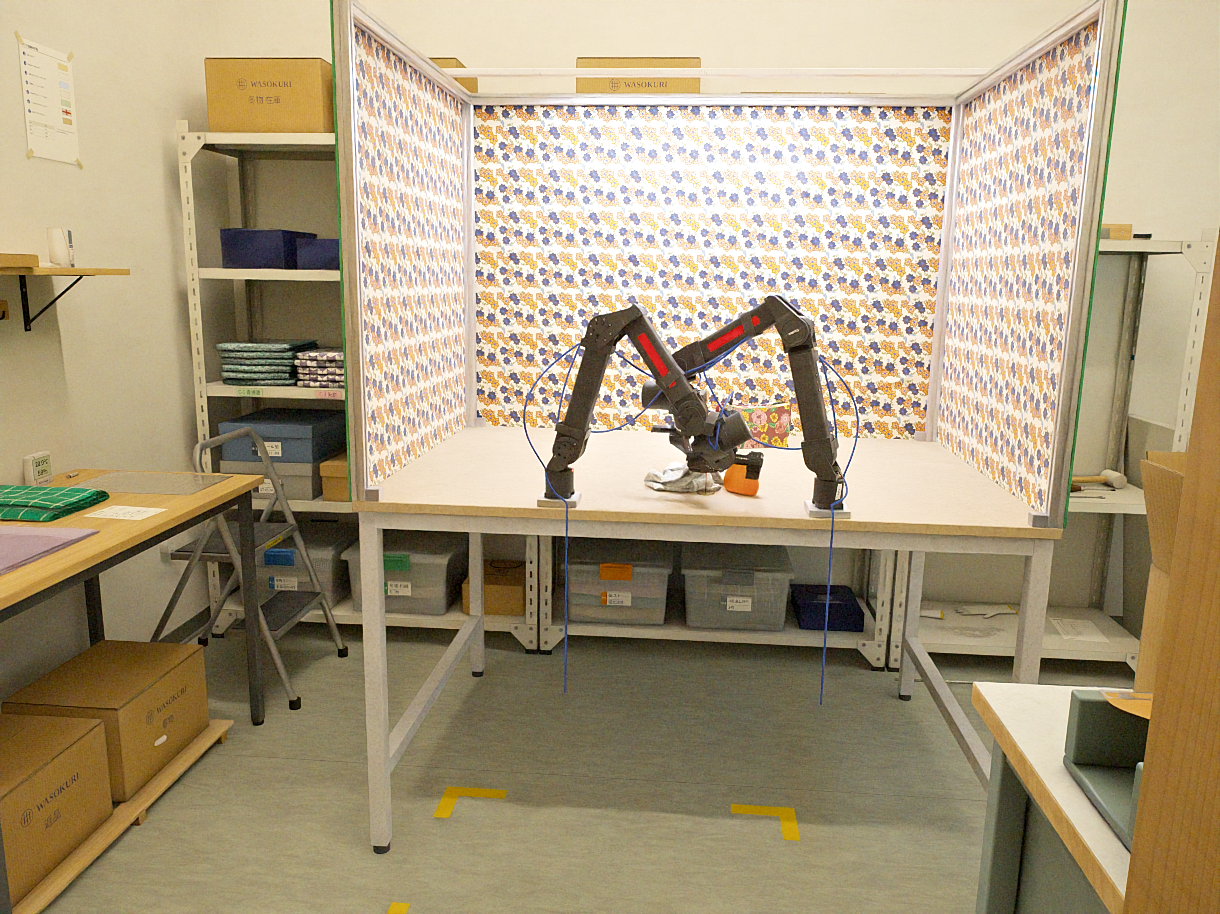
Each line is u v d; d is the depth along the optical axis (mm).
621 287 2843
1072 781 897
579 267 2842
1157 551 999
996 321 2295
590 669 3162
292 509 3257
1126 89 3196
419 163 2360
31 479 2406
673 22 3276
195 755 2488
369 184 2008
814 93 2917
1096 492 3165
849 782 2480
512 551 3707
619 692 2991
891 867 2124
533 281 2863
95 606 2699
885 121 2684
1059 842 911
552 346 2897
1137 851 471
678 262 2813
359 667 3145
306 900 1977
